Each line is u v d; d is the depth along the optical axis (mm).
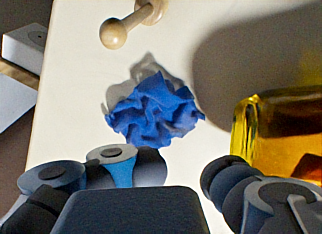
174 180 287
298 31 174
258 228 80
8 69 356
